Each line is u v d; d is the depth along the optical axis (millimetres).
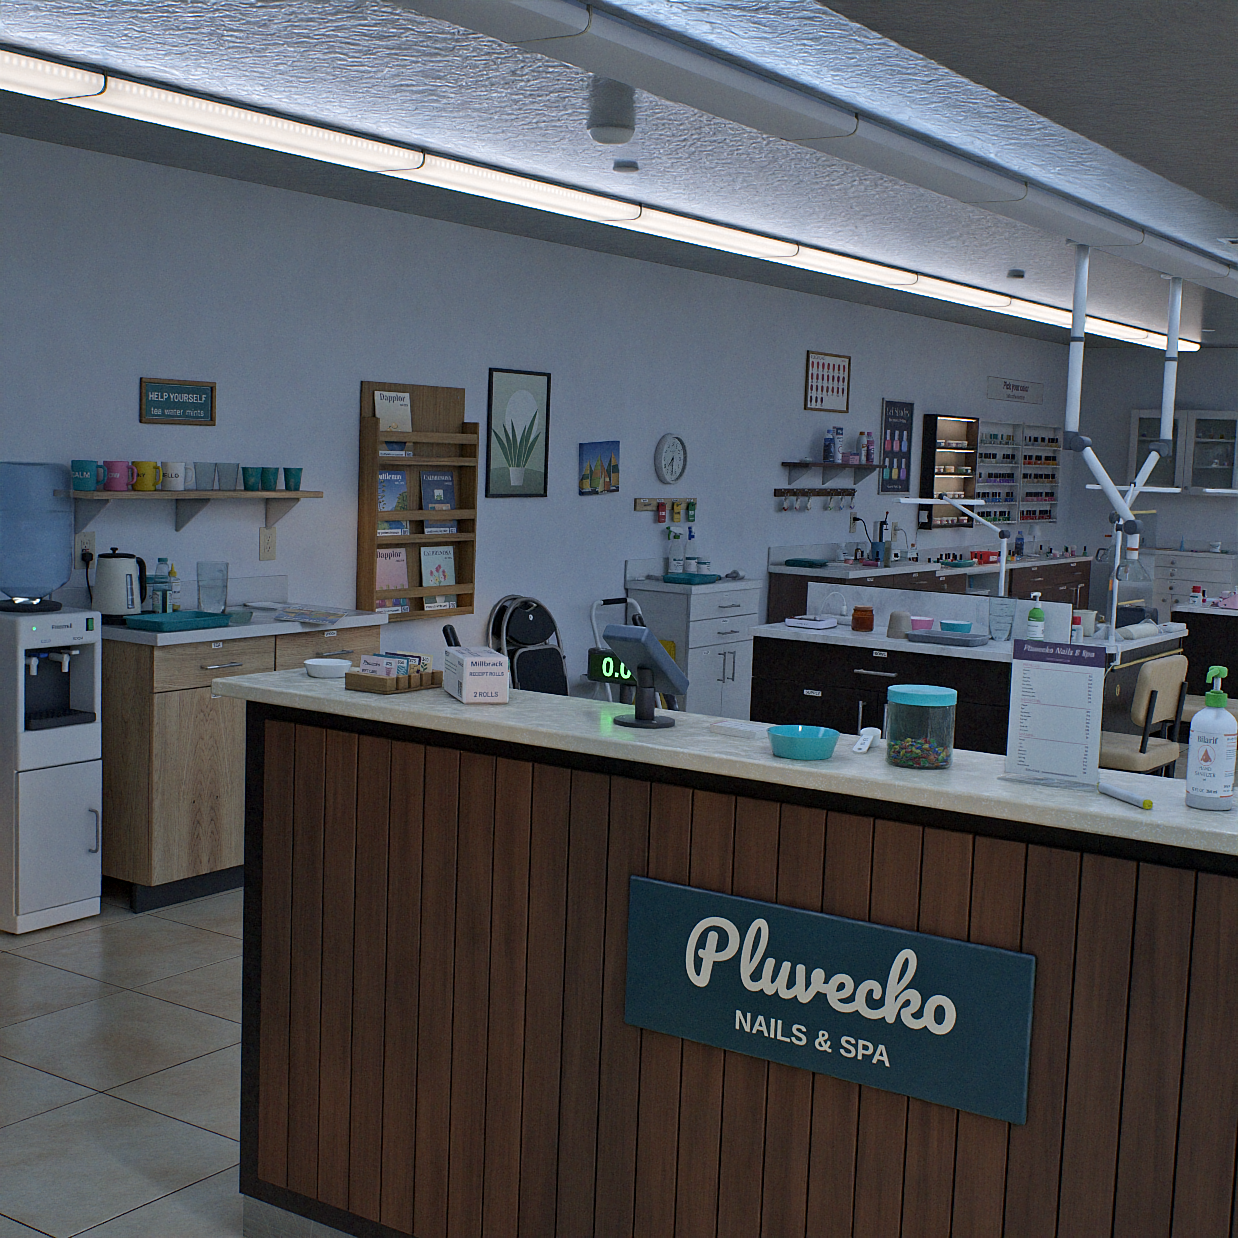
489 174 5587
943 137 4804
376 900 3024
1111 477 13334
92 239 5612
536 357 7645
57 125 5130
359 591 6790
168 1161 3629
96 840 5319
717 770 2551
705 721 2855
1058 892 2331
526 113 4680
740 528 9276
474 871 2896
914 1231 2483
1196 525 12998
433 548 7141
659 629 8299
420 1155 3004
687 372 8697
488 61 4054
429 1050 2977
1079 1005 2325
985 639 5856
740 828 2603
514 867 2848
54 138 5365
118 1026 4437
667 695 4517
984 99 4275
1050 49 3053
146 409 5850
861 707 5937
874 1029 2485
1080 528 13496
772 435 9480
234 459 6210
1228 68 3145
